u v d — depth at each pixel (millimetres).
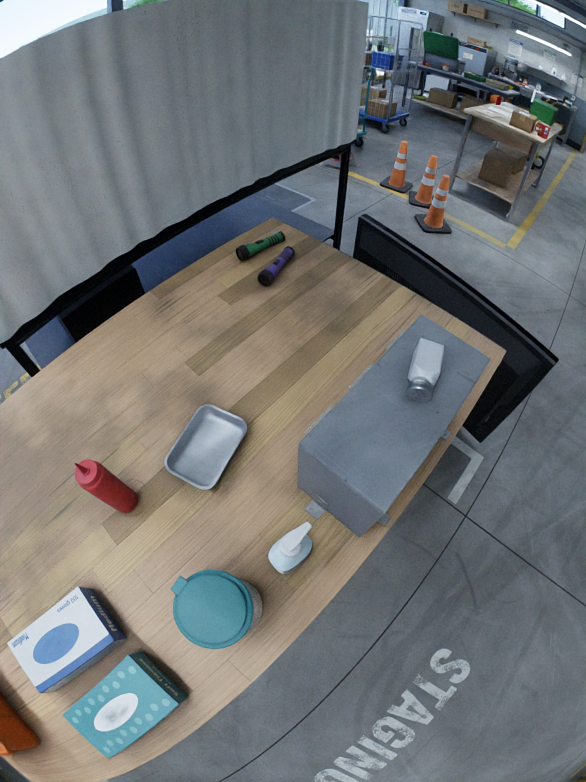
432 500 1516
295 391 820
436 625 1208
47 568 568
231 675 492
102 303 1549
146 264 2054
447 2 4500
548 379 1901
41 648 428
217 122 1043
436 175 3373
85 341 897
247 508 669
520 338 1148
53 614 473
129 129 830
